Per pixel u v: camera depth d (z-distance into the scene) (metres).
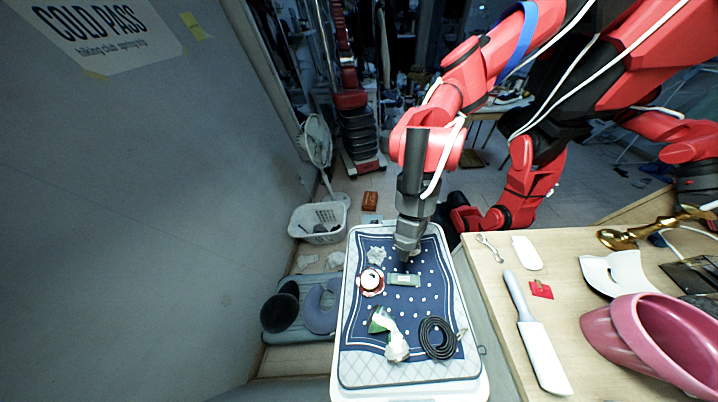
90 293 0.402
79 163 0.395
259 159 0.988
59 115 0.373
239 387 0.764
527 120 0.599
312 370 0.893
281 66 1.067
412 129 0.203
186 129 0.619
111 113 0.446
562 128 0.506
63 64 0.381
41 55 0.356
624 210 0.673
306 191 1.590
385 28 1.722
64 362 0.366
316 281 0.971
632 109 0.550
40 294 0.343
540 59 0.486
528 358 0.319
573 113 0.455
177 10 0.608
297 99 1.262
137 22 0.502
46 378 0.346
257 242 0.942
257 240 0.943
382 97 2.852
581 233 0.491
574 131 0.513
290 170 1.324
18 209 0.326
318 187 1.831
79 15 0.404
